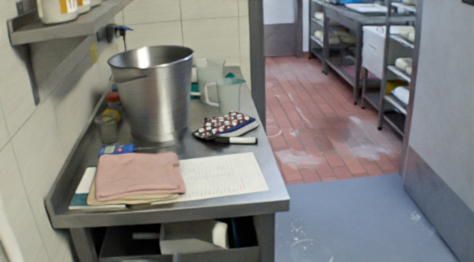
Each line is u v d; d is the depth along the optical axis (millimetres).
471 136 1757
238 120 1352
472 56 1687
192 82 1832
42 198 955
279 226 2278
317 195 2537
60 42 912
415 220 2228
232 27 2063
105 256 1171
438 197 2094
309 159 2960
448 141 1969
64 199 1026
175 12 2005
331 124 3496
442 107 2004
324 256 2028
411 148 2394
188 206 984
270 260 1114
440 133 2045
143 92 1220
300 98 4097
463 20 1718
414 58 2351
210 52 2107
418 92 2253
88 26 820
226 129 1310
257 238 1355
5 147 781
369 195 2497
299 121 3583
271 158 1184
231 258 1150
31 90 938
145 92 1221
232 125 1326
